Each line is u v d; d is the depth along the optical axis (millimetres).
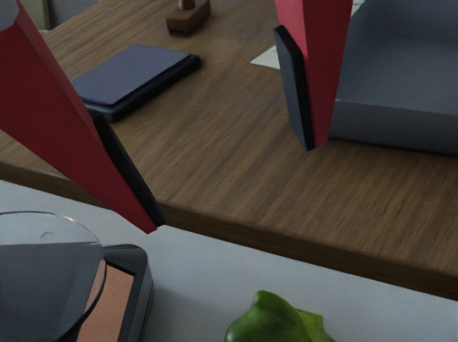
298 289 356
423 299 339
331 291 352
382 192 449
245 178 479
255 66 619
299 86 123
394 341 320
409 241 407
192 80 611
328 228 426
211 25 709
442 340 316
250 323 278
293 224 433
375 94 553
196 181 483
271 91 577
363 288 351
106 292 321
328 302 346
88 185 117
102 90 585
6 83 88
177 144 526
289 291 356
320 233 423
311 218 435
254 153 503
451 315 328
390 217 427
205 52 656
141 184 127
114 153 115
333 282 357
